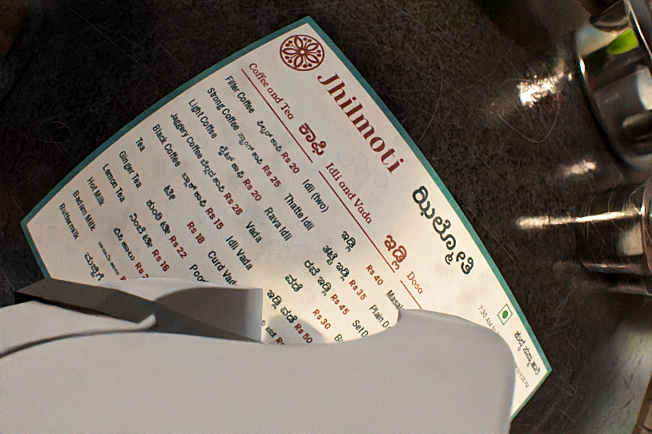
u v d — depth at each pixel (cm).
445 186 16.1
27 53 11.5
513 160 17.6
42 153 11.9
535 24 20.7
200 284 7.7
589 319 17.8
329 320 14.0
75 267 11.7
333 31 16.2
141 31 13.9
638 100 15.3
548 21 21.4
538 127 18.6
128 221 12.6
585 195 18.6
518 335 16.1
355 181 15.1
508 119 18.0
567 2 23.3
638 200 13.0
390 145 15.8
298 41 15.5
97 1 13.4
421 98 16.7
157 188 13.1
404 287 14.9
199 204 13.5
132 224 12.7
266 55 15.1
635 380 19.2
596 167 19.9
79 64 12.9
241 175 14.0
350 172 15.1
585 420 17.0
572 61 21.3
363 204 15.0
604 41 16.8
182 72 14.1
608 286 18.8
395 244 15.1
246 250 13.7
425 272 15.3
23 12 9.6
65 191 12.0
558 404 16.4
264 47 15.1
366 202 15.1
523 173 17.7
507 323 16.0
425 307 15.0
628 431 18.6
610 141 19.8
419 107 16.6
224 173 13.9
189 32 14.5
